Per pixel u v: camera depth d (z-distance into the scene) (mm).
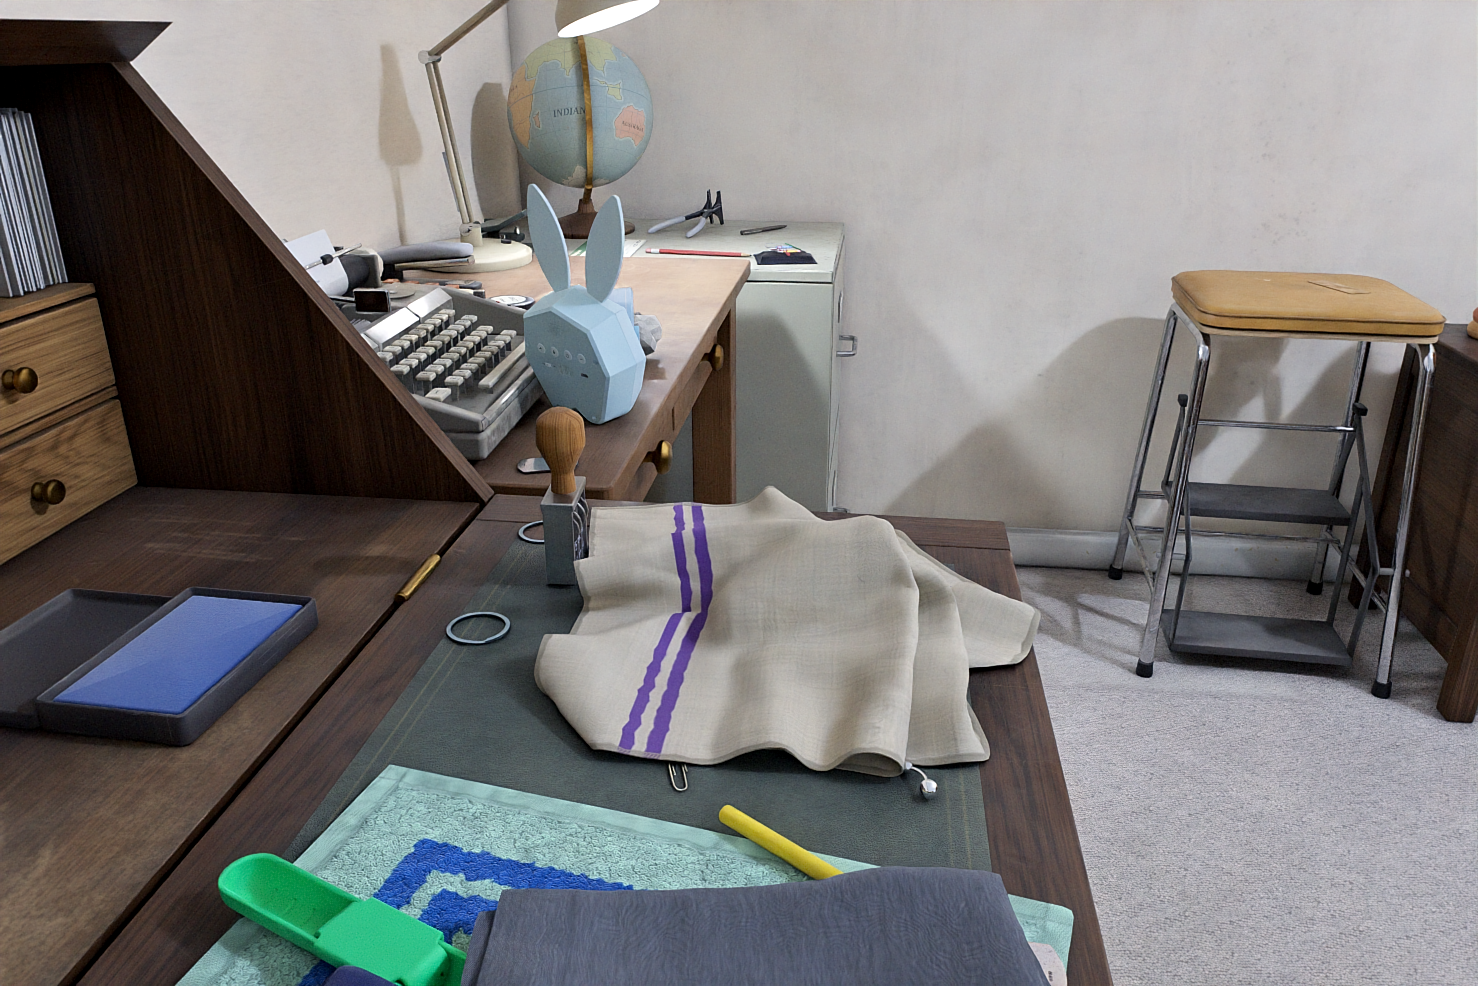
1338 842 1541
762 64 2040
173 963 364
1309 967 1334
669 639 549
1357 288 1816
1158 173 2028
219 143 1187
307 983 350
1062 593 2227
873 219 2121
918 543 668
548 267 928
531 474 836
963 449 2272
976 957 344
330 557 645
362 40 1499
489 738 480
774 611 544
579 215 1960
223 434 726
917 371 2222
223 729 486
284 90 1310
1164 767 1698
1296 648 1929
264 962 358
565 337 904
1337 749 1741
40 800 441
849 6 1986
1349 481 2200
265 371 705
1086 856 1514
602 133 1823
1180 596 1904
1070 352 2171
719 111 2080
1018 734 486
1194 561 2287
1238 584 2263
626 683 511
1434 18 1883
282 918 376
